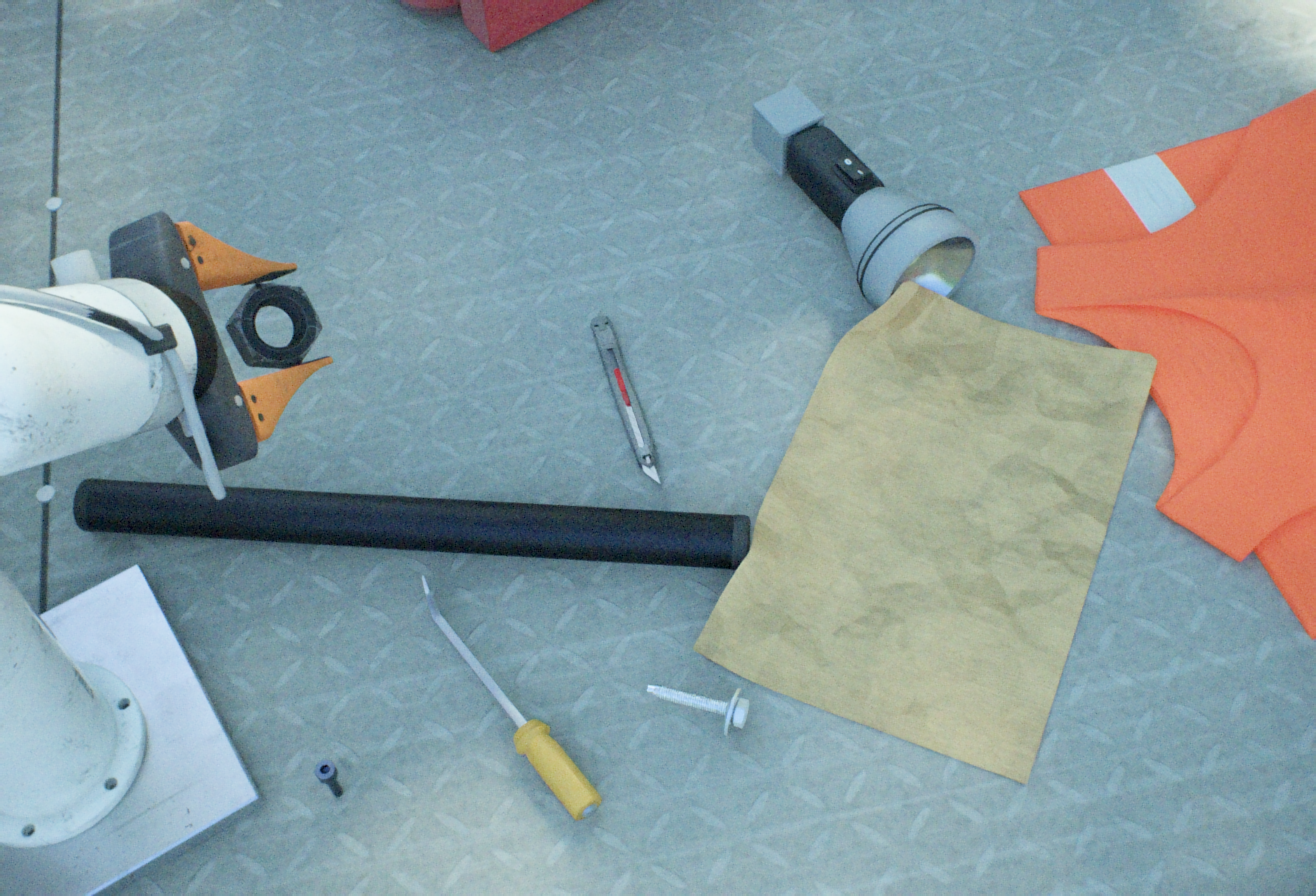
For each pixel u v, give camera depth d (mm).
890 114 1306
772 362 1163
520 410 1149
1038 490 1084
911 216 1117
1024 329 1166
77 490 1083
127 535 1104
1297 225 1199
